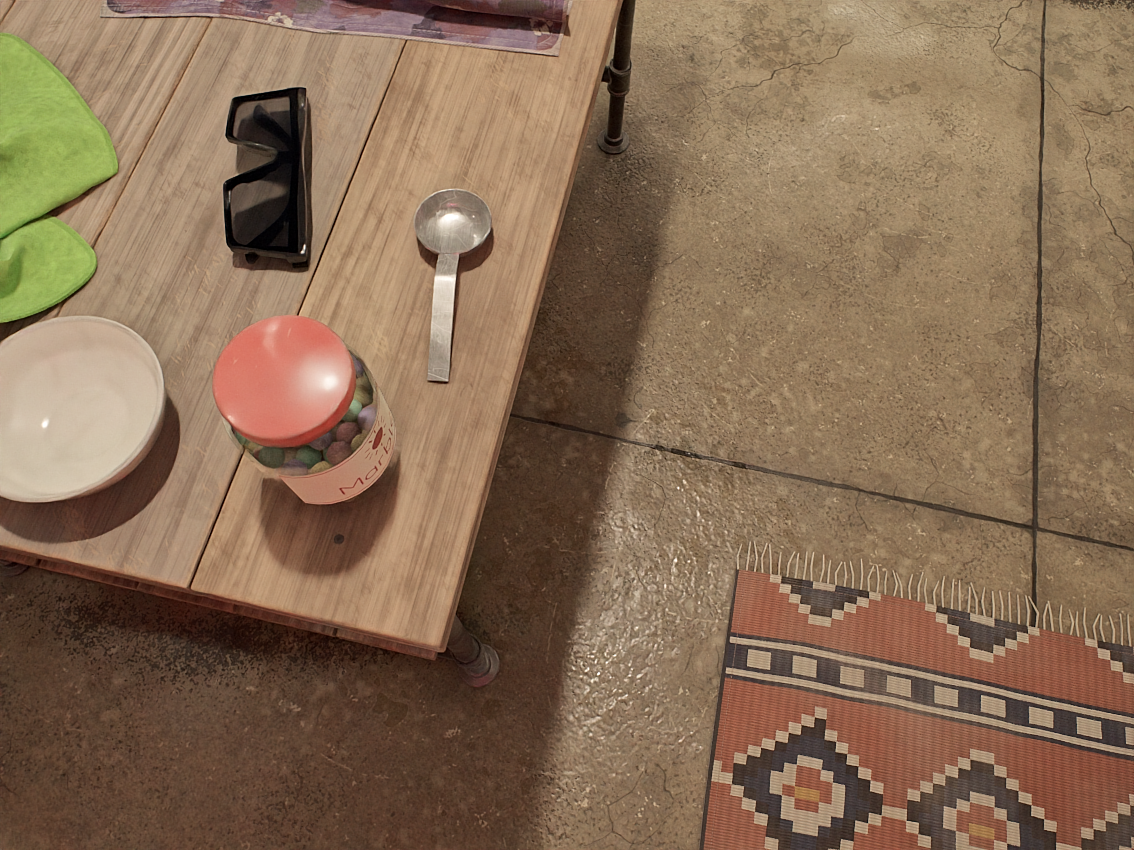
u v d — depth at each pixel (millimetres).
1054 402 1373
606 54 712
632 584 1244
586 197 1502
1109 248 1488
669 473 1311
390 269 606
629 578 1247
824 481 1312
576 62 683
